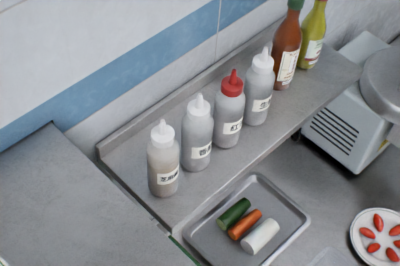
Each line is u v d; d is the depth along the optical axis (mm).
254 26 1265
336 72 1281
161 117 1177
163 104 1154
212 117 1183
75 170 889
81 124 1013
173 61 1108
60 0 794
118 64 983
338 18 1606
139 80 1062
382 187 1731
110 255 804
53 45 838
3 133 877
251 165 1125
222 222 1584
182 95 1188
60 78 895
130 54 991
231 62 1259
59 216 838
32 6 763
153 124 1164
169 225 1025
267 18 1287
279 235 1612
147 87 1097
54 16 804
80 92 954
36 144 915
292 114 1199
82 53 897
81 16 844
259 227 1572
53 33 823
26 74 834
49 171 885
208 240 1591
